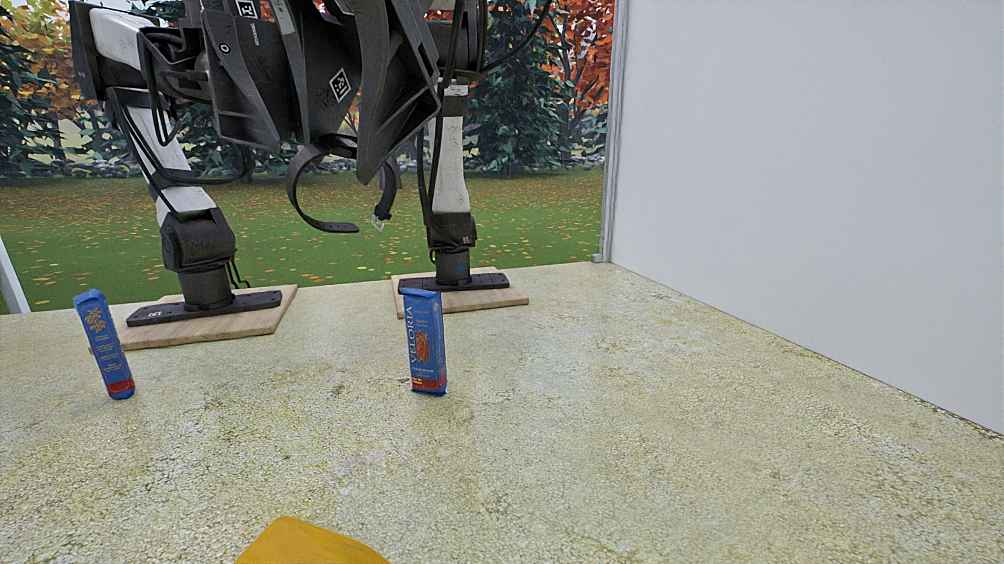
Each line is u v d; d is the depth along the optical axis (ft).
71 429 1.275
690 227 2.292
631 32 2.612
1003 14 1.101
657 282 2.621
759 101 1.811
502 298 2.263
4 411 1.373
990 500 0.969
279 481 1.058
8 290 6.477
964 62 1.182
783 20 1.672
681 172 2.315
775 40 1.713
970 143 1.187
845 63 1.473
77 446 1.199
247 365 1.654
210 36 1.093
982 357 1.210
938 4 1.222
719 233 2.101
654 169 2.535
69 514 0.969
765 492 1.001
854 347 1.542
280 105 1.307
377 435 1.227
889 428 1.224
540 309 2.203
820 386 1.446
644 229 2.693
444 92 1.783
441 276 2.395
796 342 1.761
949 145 1.231
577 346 1.774
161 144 1.783
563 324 2.005
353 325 2.030
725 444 1.167
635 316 2.089
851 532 0.893
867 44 1.403
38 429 1.278
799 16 1.610
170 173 1.909
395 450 1.163
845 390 1.420
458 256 2.349
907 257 1.358
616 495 0.999
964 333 1.242
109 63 1.890
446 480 1.053
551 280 2.705
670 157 2.388
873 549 0.855
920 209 1.312
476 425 1.266
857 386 1.443
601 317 2.083
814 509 0.952
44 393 1.476
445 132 1.893
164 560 0.854
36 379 1.571
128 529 0.927
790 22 1.646
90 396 1.453
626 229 2.890
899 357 1.408
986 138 1.155
